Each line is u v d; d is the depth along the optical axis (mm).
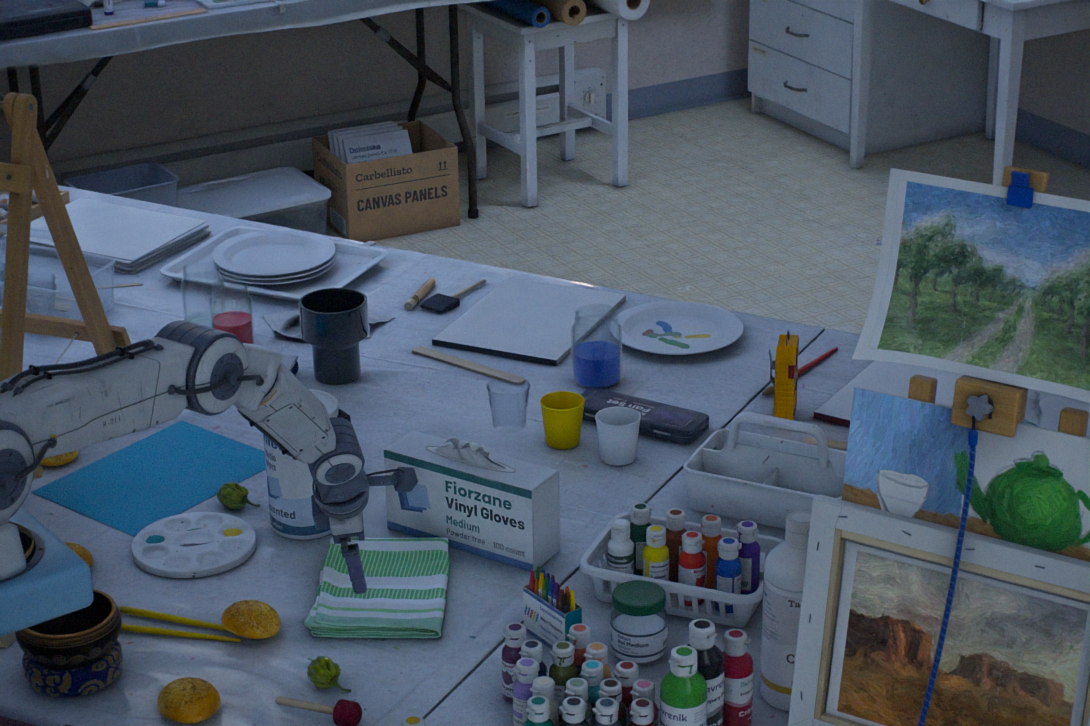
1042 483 2174
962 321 2176
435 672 2670
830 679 2338
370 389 3443
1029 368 2143
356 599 2817
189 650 2727
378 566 2893
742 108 7169
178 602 2837
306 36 6402
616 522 2806
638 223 6181
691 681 2399
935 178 2169
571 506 3067
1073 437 2147
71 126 6135
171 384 2264
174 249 4012
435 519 2958
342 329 3405
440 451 2950
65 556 2116
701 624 2452
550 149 6807
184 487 3138
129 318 3728
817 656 2329
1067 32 5923
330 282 3854
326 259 3862
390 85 6601
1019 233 2135
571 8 6108
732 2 7129
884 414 2249
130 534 3008
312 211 6316
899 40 6610
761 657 2589
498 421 3327
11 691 2646
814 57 6715
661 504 3068
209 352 2289
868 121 6662
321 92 6492
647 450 3226
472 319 3672
